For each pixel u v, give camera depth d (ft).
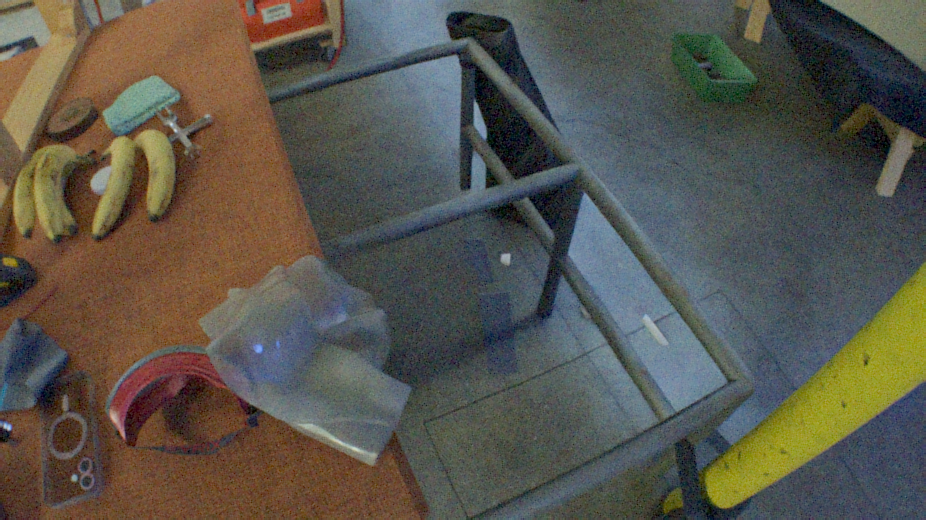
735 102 7.770
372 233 3.434
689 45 8.278
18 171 2.359
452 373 5.014
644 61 8.300
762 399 4.859
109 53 3.161
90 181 2.383
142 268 2.067
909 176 7.037
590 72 8.008
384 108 7.329
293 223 2.223
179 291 2.005
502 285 5.614
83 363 1.790
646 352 5.175
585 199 6.372
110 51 3.177
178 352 1.588
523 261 5.804
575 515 4.243
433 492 4.349
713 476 3.403
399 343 5.187
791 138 7.327
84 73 3.024
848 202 6.569
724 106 7.680
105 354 1.820
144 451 1.611
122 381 1.523
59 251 2.111
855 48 6.153
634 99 7.632
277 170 2.413
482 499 4.323
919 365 1.739
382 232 3.448
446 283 5.614
